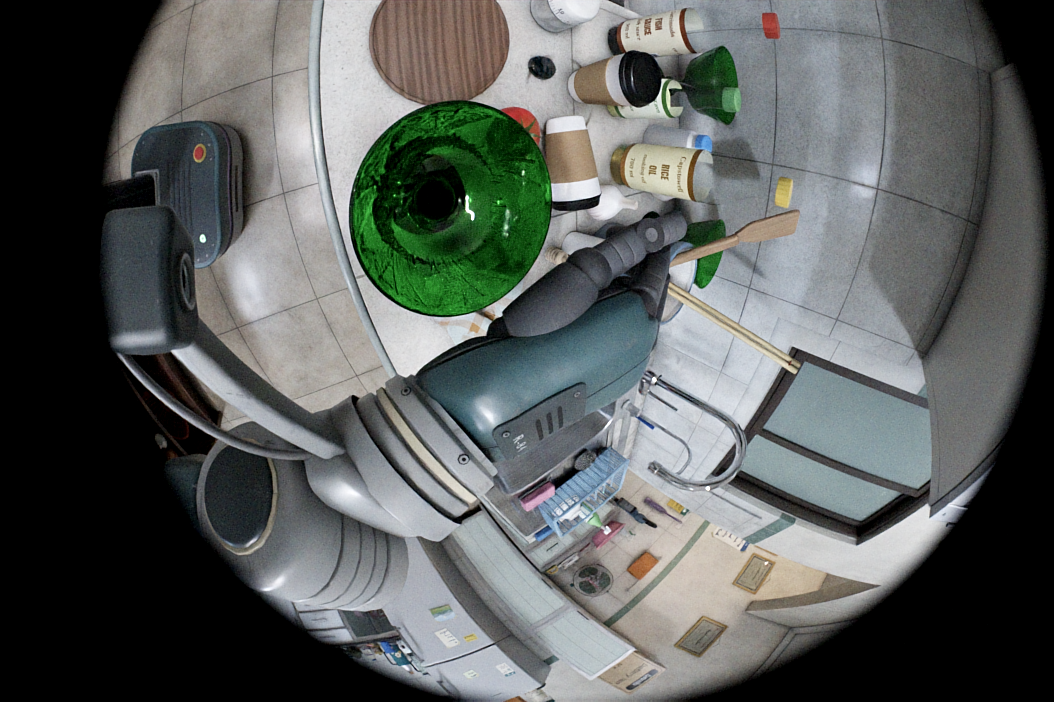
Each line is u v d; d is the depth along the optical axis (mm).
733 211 501
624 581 1167
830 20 242
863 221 310
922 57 138
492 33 243
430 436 68
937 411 116
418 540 1088
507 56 263
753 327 518
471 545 1263
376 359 970
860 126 275
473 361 89
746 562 1060
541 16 261
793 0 272
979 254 114
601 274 120
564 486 637
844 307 358
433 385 83
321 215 729
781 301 460
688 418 717
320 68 150
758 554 1086
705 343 623
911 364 238
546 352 96
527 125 265
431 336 296
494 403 82
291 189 630
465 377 85
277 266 634
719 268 555
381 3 159
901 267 261
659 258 147
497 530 1427
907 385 243
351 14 148
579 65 335
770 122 397
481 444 82
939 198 185
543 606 819
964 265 151
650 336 116
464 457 69
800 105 345
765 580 799
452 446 69
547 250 382
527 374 90
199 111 282
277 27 401
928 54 126
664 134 440
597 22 332
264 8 327
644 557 1338
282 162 584
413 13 184
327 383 812
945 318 186
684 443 584
